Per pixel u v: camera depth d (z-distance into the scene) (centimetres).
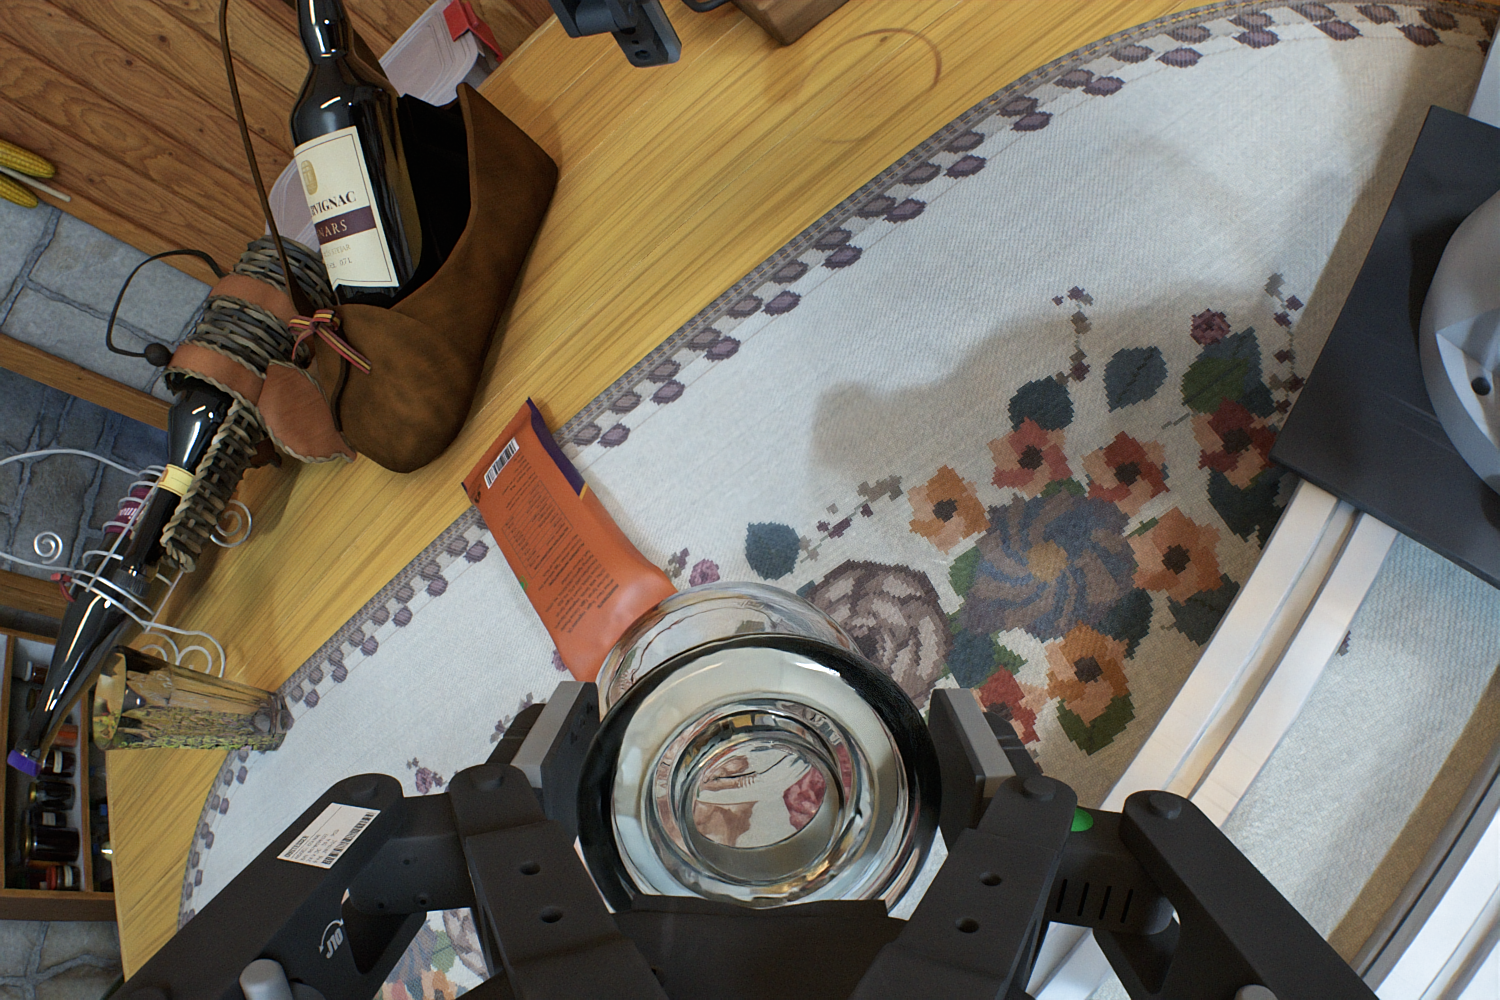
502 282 53.4
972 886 8.2
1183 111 33.2
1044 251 35.4
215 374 53.7
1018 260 36.0
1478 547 19.6
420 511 55.1
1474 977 16.8
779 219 44.9
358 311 46.6
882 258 40.2
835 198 43.2
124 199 111.5
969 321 36.6
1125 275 33.0
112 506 210.7
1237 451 28.7
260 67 105.9
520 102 66.0
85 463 208.4
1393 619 24.0
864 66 45.1
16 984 133.9
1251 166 30.8
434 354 48.7
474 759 45.5
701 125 51.3
